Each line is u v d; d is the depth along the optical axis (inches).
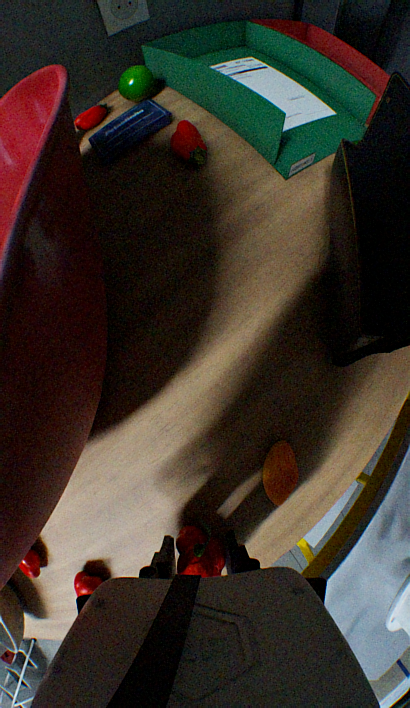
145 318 7.12
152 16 6.66
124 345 7.05
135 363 6.92
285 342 6.54
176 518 6.01
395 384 5.79
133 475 6.36
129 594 2.35
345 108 8.14
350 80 6.28
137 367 6.89
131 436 6.57
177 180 7.94
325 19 8.27
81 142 9.42
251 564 3.79
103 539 6.05
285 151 7.64
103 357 4.59
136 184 8.15
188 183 7.86
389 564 4.26
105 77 9.14
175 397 6.63
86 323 2.94
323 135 7.72
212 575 4.44
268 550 5.50
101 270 4.08
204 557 4.61
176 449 6.38
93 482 6.43
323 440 5.92
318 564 5.84
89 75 8.30
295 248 6.99
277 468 5.69
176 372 6.75
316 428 6.01
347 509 29.36
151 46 8.14
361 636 3.47
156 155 8.35
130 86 7.98
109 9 4.81
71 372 2.51
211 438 6.33
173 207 7.72
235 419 6.35
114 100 9.98
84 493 6.39
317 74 7.94
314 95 8.43
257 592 2.27
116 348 7.07
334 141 7.61
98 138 8.44
